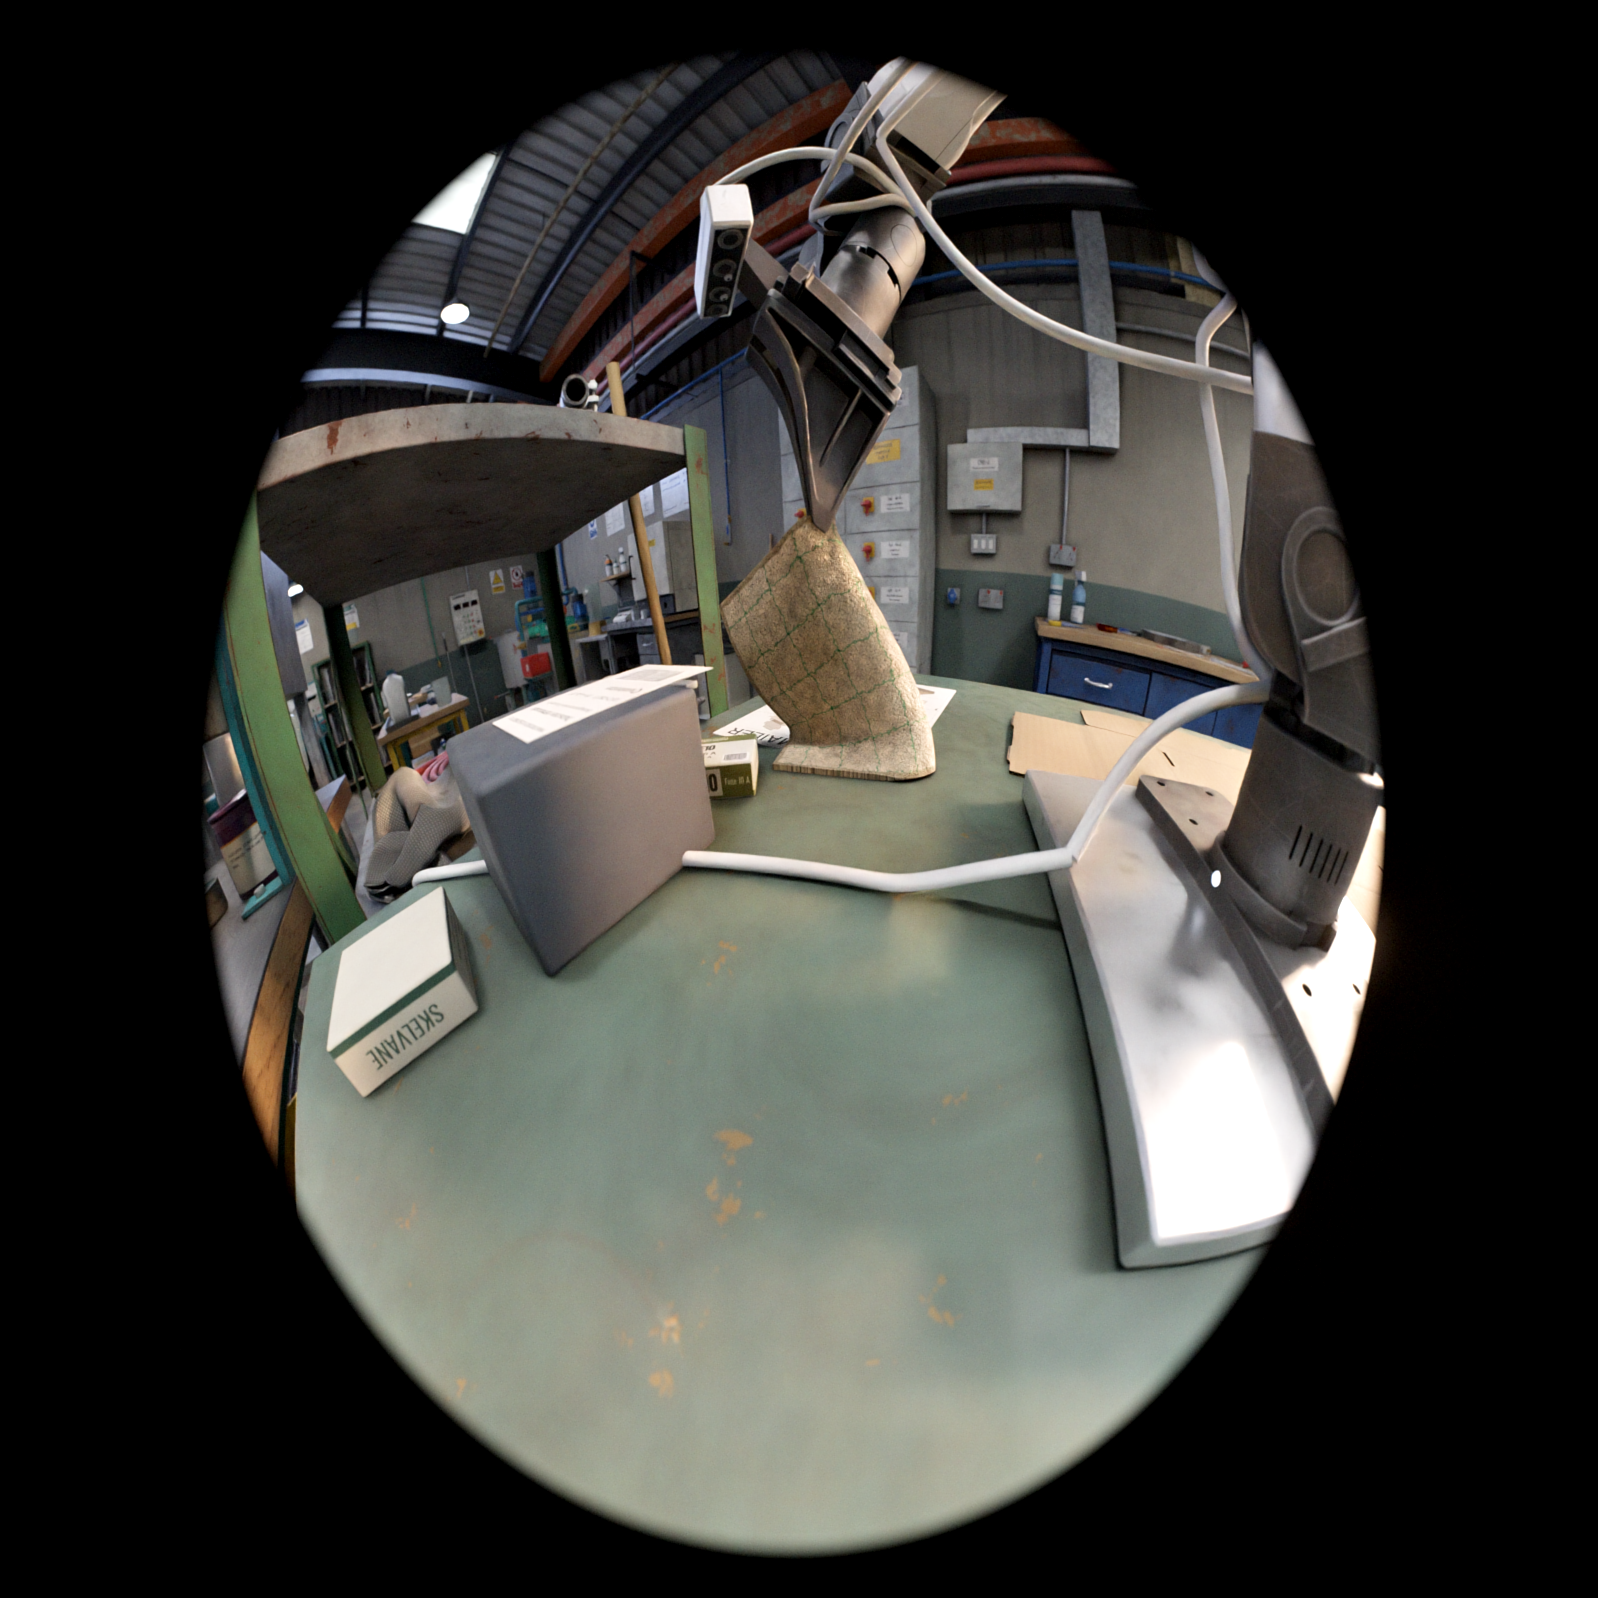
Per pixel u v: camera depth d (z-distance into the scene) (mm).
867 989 128
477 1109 87
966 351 1438
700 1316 56
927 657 2123
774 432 2249
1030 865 130
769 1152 87
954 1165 79
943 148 100
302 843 147
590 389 291
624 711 152
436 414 175
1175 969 87
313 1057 77
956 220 1058
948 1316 52
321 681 2591
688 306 2040
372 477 166
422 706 2017
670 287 2021
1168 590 1284
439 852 263
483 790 102
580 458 331
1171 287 688
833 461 212
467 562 572
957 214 1018
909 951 140
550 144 884
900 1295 58
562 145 939
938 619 2111
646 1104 97
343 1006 79
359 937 140
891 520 1732
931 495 1767
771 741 335
